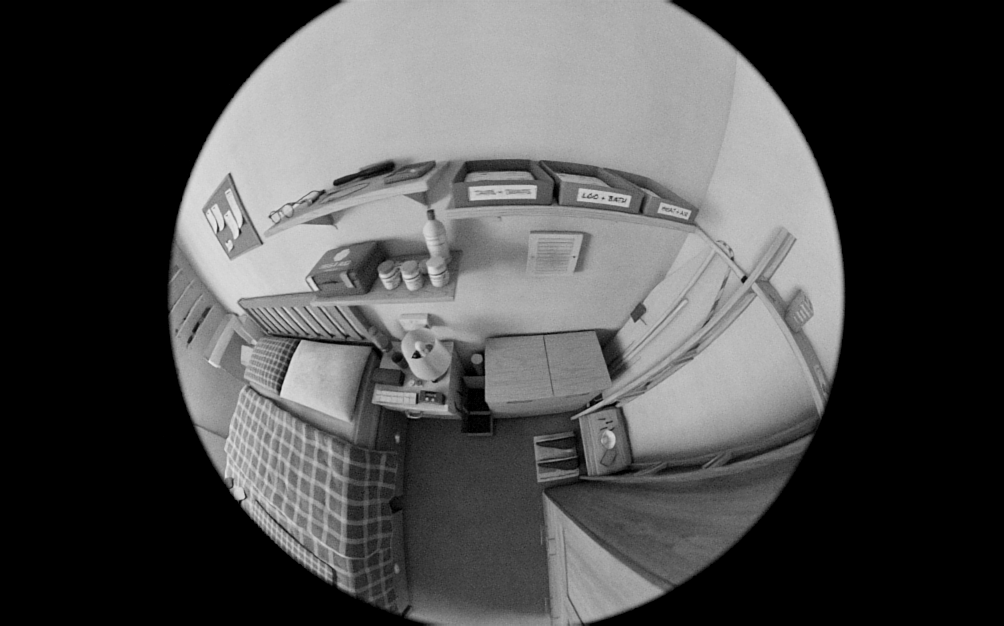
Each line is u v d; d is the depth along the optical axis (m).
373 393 0.906
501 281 0.789
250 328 0.800
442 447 1.095
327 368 0.764
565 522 0.416
